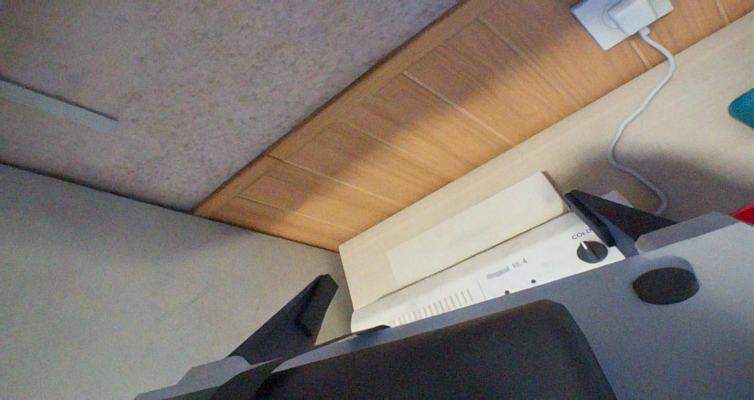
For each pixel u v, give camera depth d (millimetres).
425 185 685
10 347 379
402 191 689
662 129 499
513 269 465
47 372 385
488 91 536
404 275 620
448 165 651
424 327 61
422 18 444
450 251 585
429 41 457
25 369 375
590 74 538
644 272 52
